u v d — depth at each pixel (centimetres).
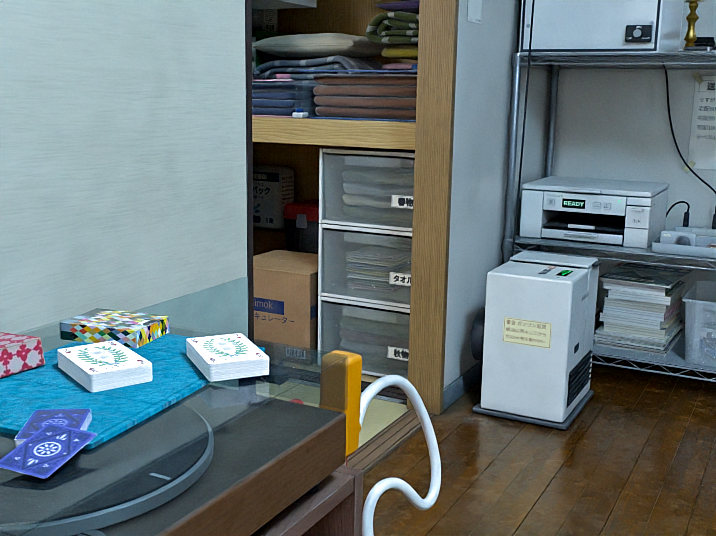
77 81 111.4
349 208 262.7
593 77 293.4
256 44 312.8
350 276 270.9
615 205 256.1
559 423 226.4
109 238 119.7
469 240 243.5
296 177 355.2
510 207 264.7
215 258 141.9
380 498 186.3
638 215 253.0
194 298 138.0
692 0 251.7
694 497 189.4
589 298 237.8
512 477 197.7
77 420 66.1
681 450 214.5
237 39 140.6
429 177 224.2
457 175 229.6
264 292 276.8
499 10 244.5
